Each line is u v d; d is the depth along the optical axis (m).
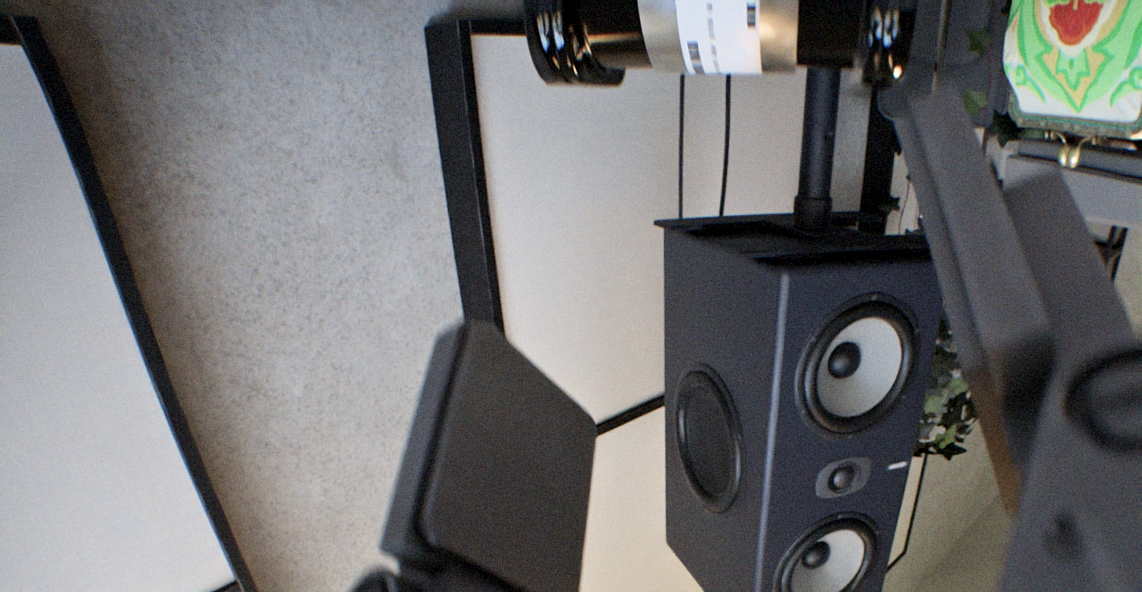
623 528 1.451
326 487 0.968
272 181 0.735
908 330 0.682
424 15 0.772
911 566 3.660
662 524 1.557
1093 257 0.055
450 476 0.085
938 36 1.143
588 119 0.962
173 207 0.665
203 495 0.760
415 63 0.795
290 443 0.898
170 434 0.713
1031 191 0.061
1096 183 0.518
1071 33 0.277
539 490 0.101
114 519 0.693
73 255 0.564
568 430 0.110
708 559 0.937
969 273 0.051
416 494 0.083
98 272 0.589
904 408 0.752
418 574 0.089
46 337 0.573
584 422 0.114
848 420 0.724
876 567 0.897
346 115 0.764
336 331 0.883
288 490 0.923
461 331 0.095
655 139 1.076
